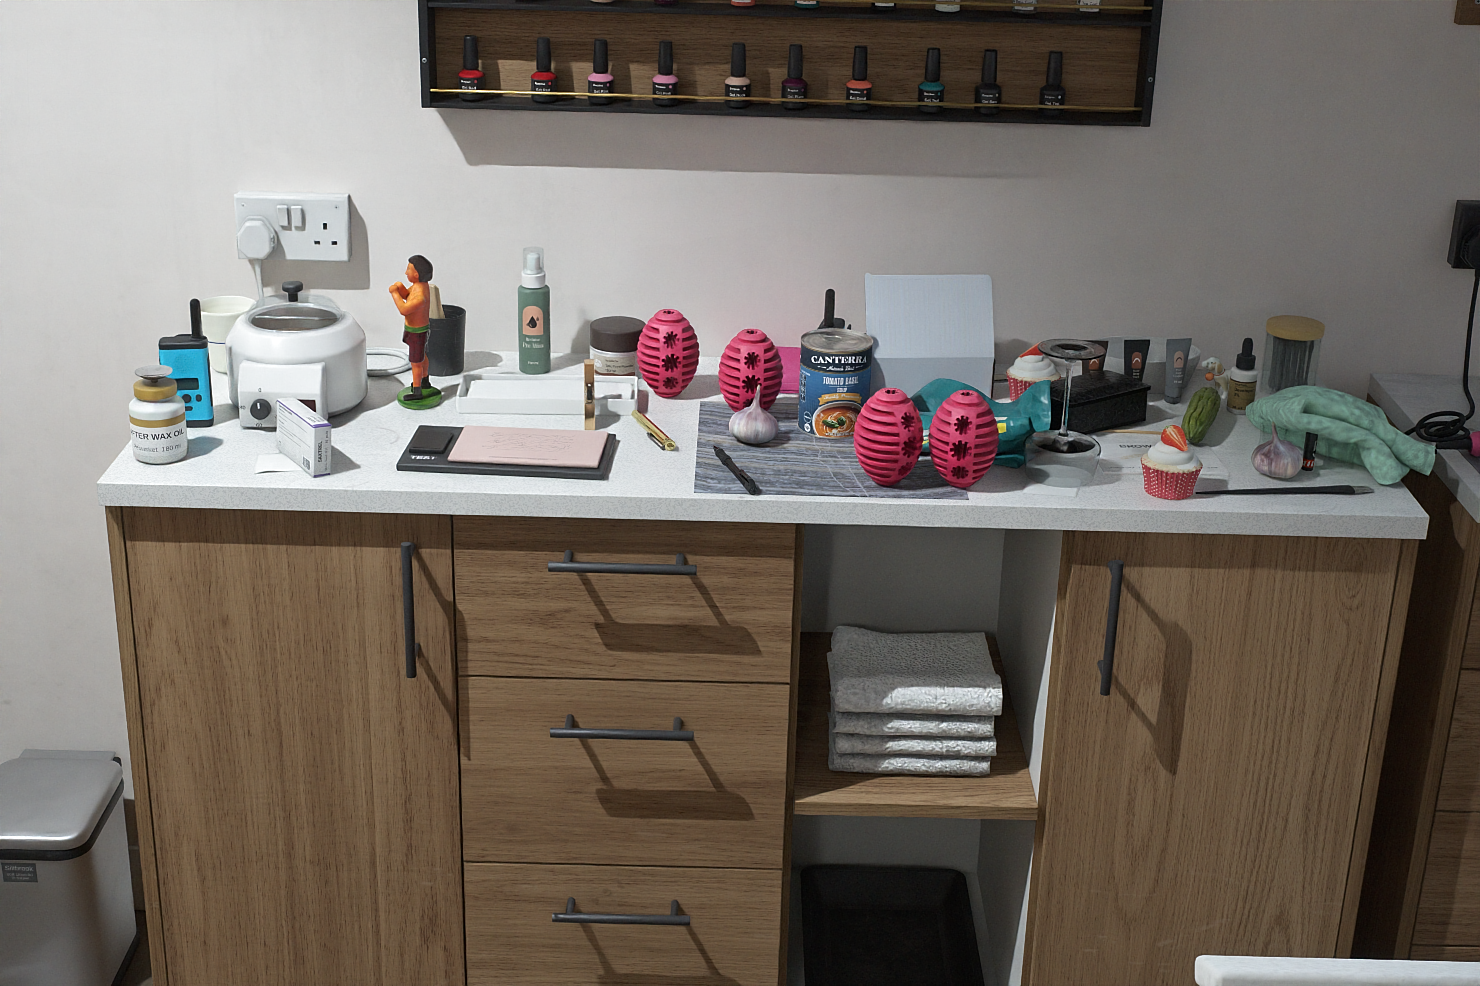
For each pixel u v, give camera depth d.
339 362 2.455
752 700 2.397
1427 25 2.570
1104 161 2.638
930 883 2.946
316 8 2.568
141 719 2.412
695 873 2.489
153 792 2.449
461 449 2.354
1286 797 2.443
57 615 2.895
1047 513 2.282
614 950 2.532
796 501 2.278
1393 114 2.613
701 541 2.319
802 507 2.281
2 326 2.731
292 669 2.384
